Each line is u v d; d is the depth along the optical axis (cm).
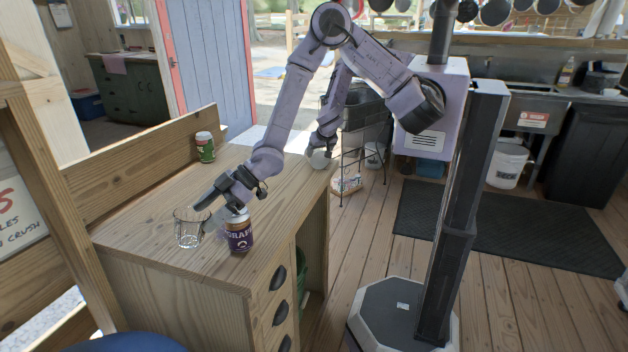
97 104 452.4
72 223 80.0
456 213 103.0
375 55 71.3
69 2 435.3
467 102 90.9
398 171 321.3
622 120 227.0
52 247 84.8
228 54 357.7
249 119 424.2
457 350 133.5
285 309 101.7
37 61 178.1
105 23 433.2
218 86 350.0
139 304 98.7
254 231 91.3
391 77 72.6
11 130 67.7
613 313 174.6
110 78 404.9
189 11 292.1
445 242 107.8
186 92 305.1
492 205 267.1
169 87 288.9
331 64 895.6
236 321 85.1
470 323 168.0
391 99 73.5
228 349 93.5
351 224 242.7
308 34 69.3
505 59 289.3
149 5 256.4
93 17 435.1
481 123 88.1
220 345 93.9
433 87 73.7
